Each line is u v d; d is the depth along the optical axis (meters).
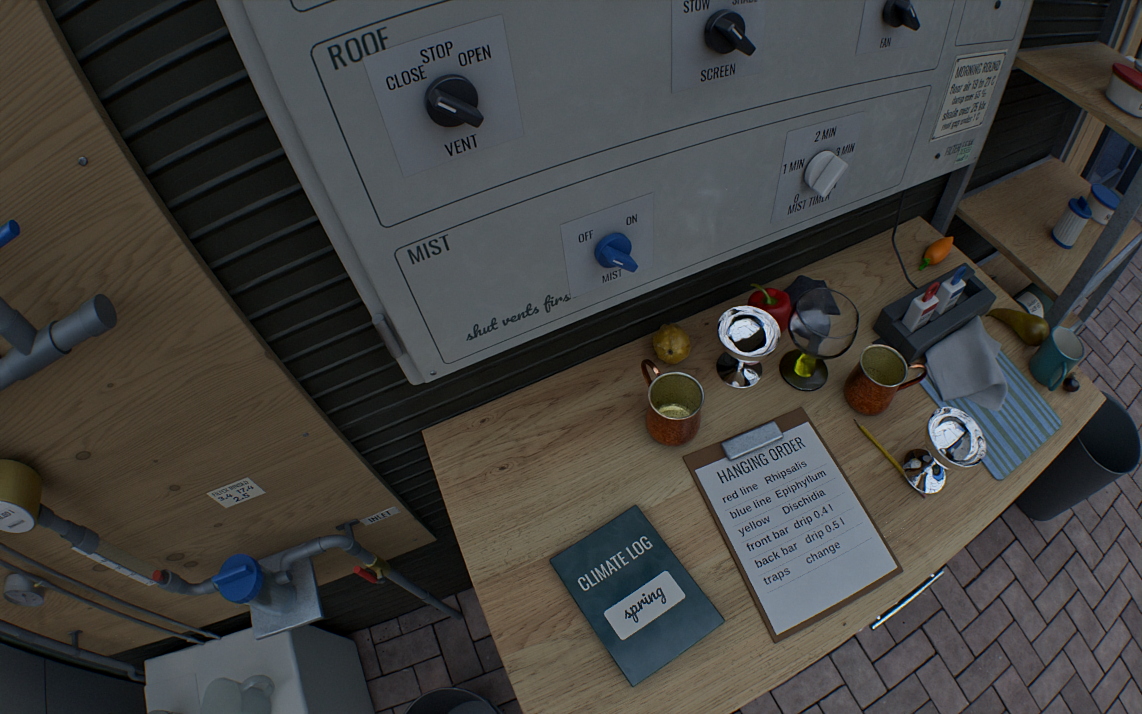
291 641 1.102
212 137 0.429
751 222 0.650
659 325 0.964
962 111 0.659
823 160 0.600
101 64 0.327
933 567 0.633
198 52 0.368
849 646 1.317
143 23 0.325
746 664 0.604
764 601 0.648
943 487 0.703
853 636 1.337
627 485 0.786
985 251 1.479
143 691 1.223
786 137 0.564
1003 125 0.980
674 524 0.739
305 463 0.797
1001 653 1.182
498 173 0.457
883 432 0.778
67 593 0.725
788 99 0.522
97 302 0.408
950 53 0.558
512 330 0.614
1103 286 1.144
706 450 0.801
